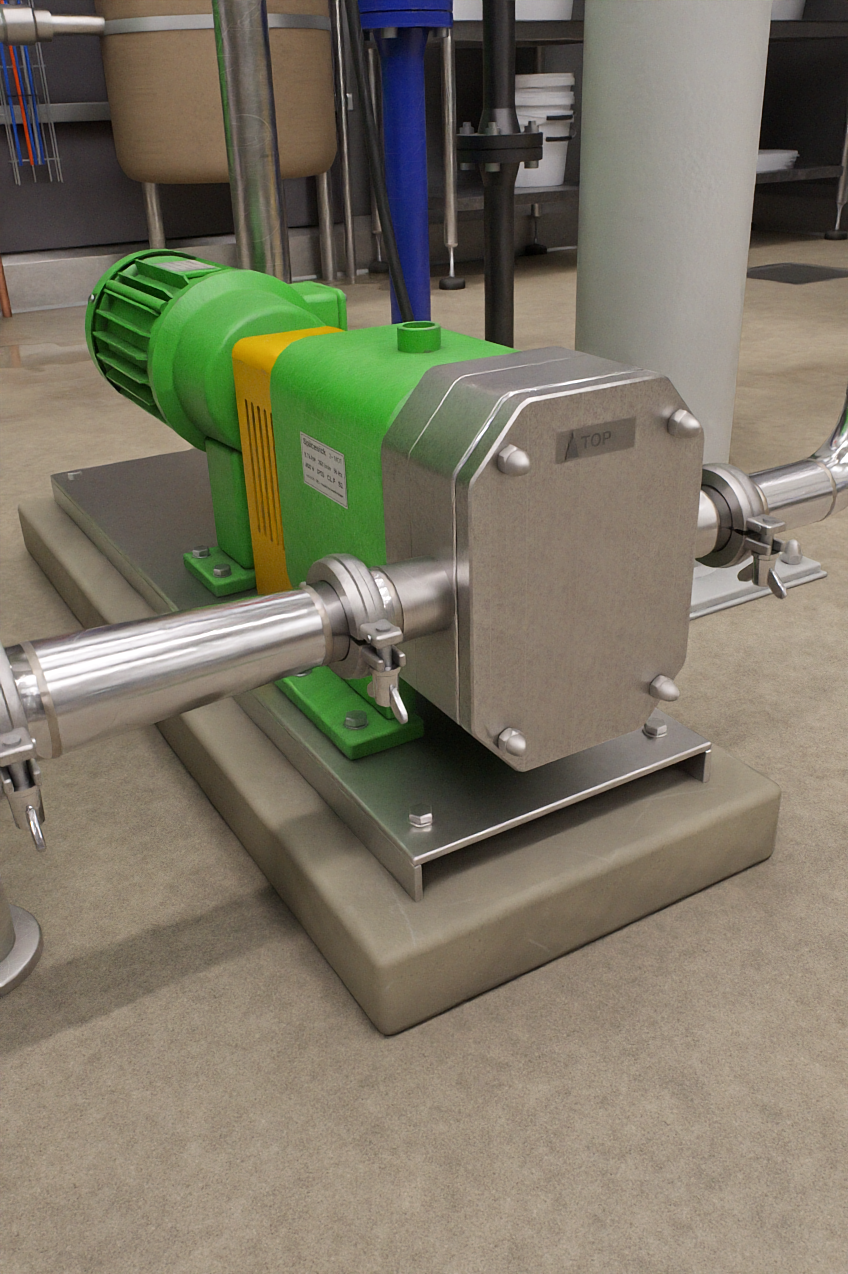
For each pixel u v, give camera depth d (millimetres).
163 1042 604
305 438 685
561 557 563
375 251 3206
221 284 897
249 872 735
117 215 2826
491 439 519
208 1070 586
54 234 2767
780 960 646
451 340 691
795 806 783
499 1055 589
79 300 2837
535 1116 553
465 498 522
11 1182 529
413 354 658
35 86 2586
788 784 808
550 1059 586
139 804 810
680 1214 503
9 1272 488
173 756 868
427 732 717
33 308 2784
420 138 1333
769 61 3715
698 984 631
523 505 537
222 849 759
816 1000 617
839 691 928
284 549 834
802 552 1204
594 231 1002
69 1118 561
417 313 1419
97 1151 543
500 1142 540
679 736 703
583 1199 511
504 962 624
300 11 2347
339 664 554
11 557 1263
